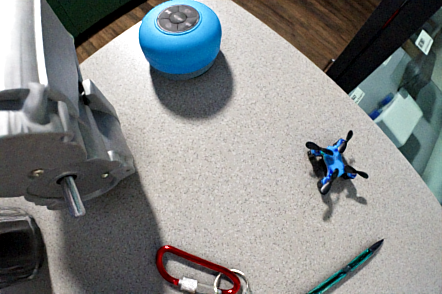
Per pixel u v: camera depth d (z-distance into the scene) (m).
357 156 0.221
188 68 0.208
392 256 0.194
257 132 0.221
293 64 0.247
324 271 0.188
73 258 0.176
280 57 0.248
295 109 0.231
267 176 0.210
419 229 0.203
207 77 0.234
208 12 0.199
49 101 0.084
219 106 0.226
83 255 0.178
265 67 0.242
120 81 0.227
